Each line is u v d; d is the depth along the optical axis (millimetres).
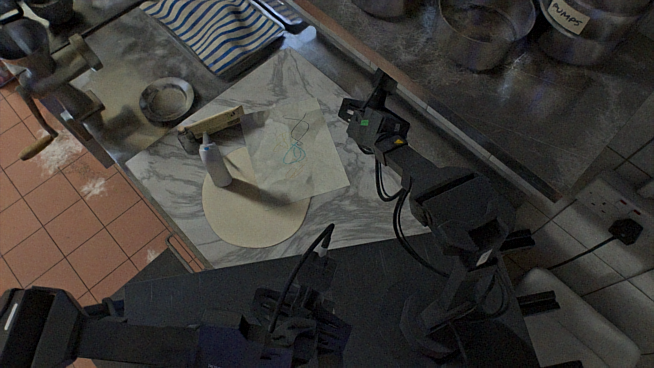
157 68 1277
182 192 1070
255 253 1003
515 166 532
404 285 917
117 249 1931
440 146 1129
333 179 1086
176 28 1334
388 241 968
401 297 906
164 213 1078
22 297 503
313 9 640
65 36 1332
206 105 1184
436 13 575
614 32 527
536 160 521
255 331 531
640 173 769
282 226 1031
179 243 1944
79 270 1889
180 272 1883
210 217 1040
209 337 504
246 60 1291
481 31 609
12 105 2270
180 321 892
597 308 1136
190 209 1050
